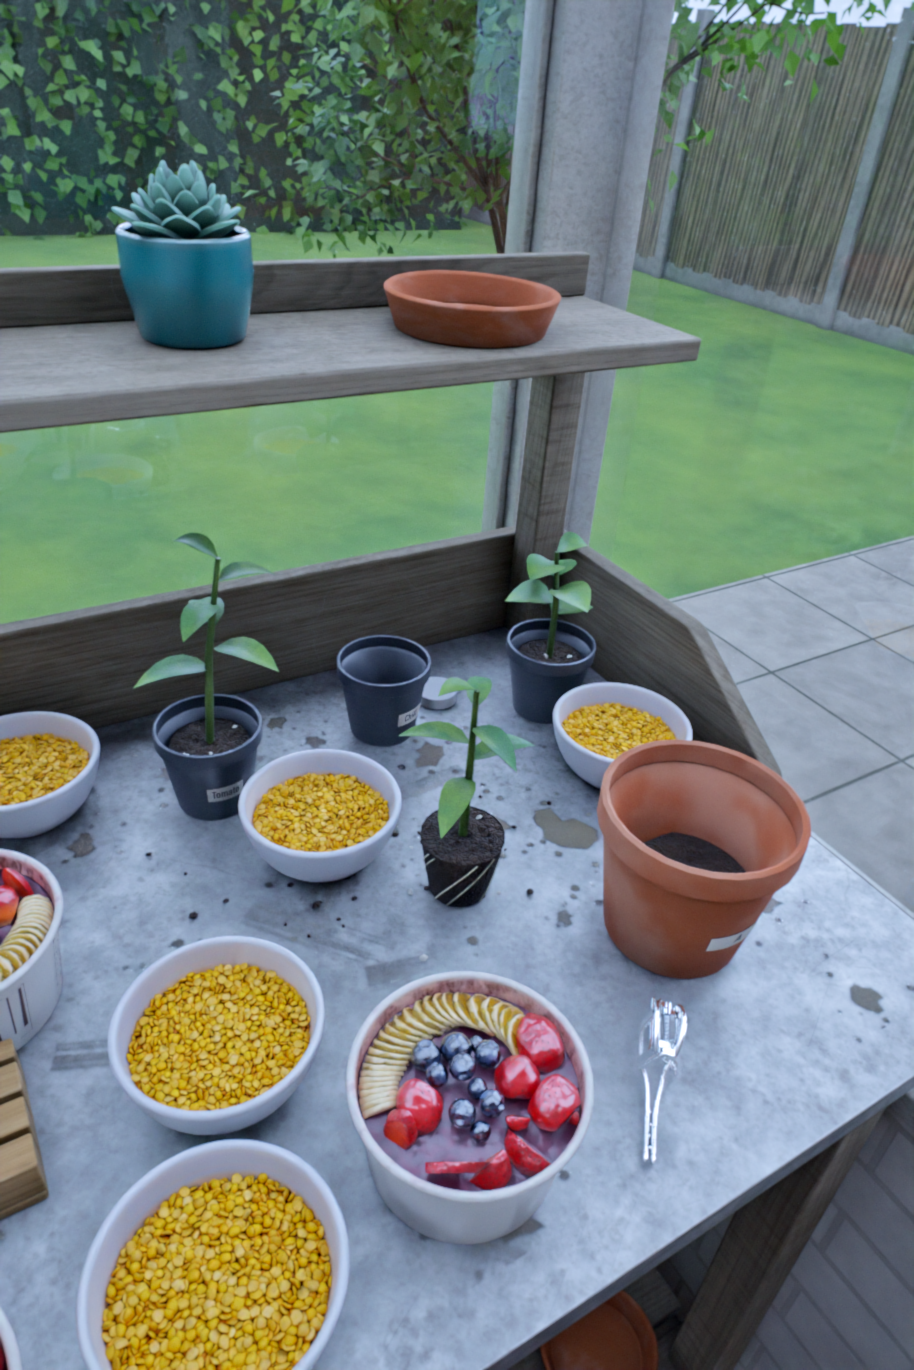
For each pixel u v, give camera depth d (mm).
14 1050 495
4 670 712
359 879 659
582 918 642
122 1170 478
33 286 594
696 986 600
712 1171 499
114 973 579
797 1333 962
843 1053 566
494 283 714
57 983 552
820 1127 524
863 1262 847
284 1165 437
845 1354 901
